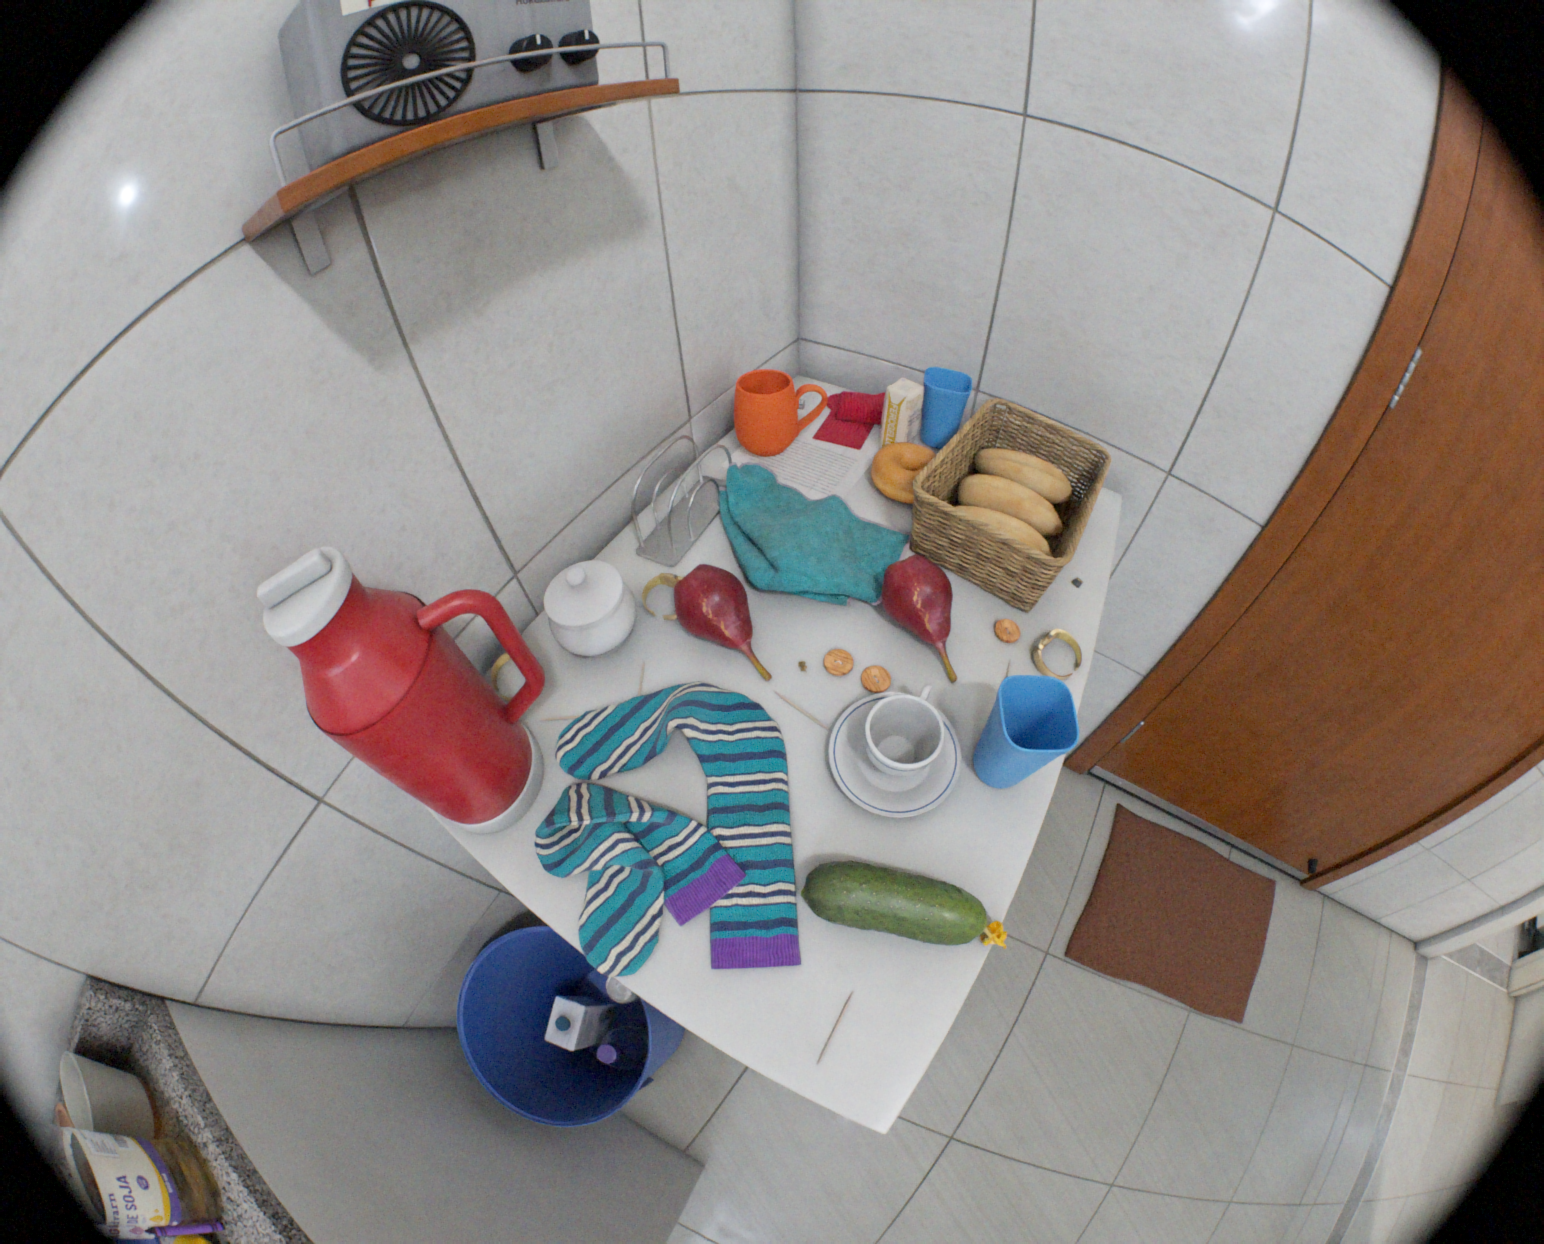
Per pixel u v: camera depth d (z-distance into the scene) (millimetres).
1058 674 505
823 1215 672
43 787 117
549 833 396
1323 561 509
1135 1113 709
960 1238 604
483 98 181
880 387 794
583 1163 536
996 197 477
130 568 175
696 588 497
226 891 290
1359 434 362
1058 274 511
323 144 133
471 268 318
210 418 198
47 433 88
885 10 329
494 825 419
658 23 277
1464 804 427
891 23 342
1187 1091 705
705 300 574
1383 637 483
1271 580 593
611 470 586
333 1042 405
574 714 499
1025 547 478
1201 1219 469
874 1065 322
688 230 487
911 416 636
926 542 570
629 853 397
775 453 694
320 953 411
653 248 465
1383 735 559
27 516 89
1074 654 517
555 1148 535
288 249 188
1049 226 470
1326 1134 463
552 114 228
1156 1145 644
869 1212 669
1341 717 618
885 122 462
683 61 330
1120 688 945
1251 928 894
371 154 140
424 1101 440
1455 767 437
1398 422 313
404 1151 320
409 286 283
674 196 442
